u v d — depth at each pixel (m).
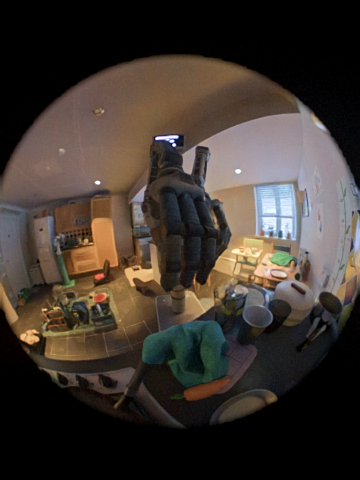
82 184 1.572
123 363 0.136
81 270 2.127
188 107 0.439
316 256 0.378
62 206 1.725
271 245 1.565
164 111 0.486
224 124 0.470
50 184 0.874
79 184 1.511
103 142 0.718
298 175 0.696
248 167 1.055
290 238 1.190
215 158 0.990
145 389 0.067
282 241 1.366
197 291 1.855
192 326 0.166
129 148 1.012
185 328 0.160
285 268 0.787
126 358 0.156
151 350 0.123
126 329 0.987
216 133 0.564
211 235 0.185
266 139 0.426
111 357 0.143
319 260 0.311
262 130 0.345
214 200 0.409
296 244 1.124
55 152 0.373
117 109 0.325
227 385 0.065
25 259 0.818
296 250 1.129
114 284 2.087
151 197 0.229
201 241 0.194
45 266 1.322
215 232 0.190
